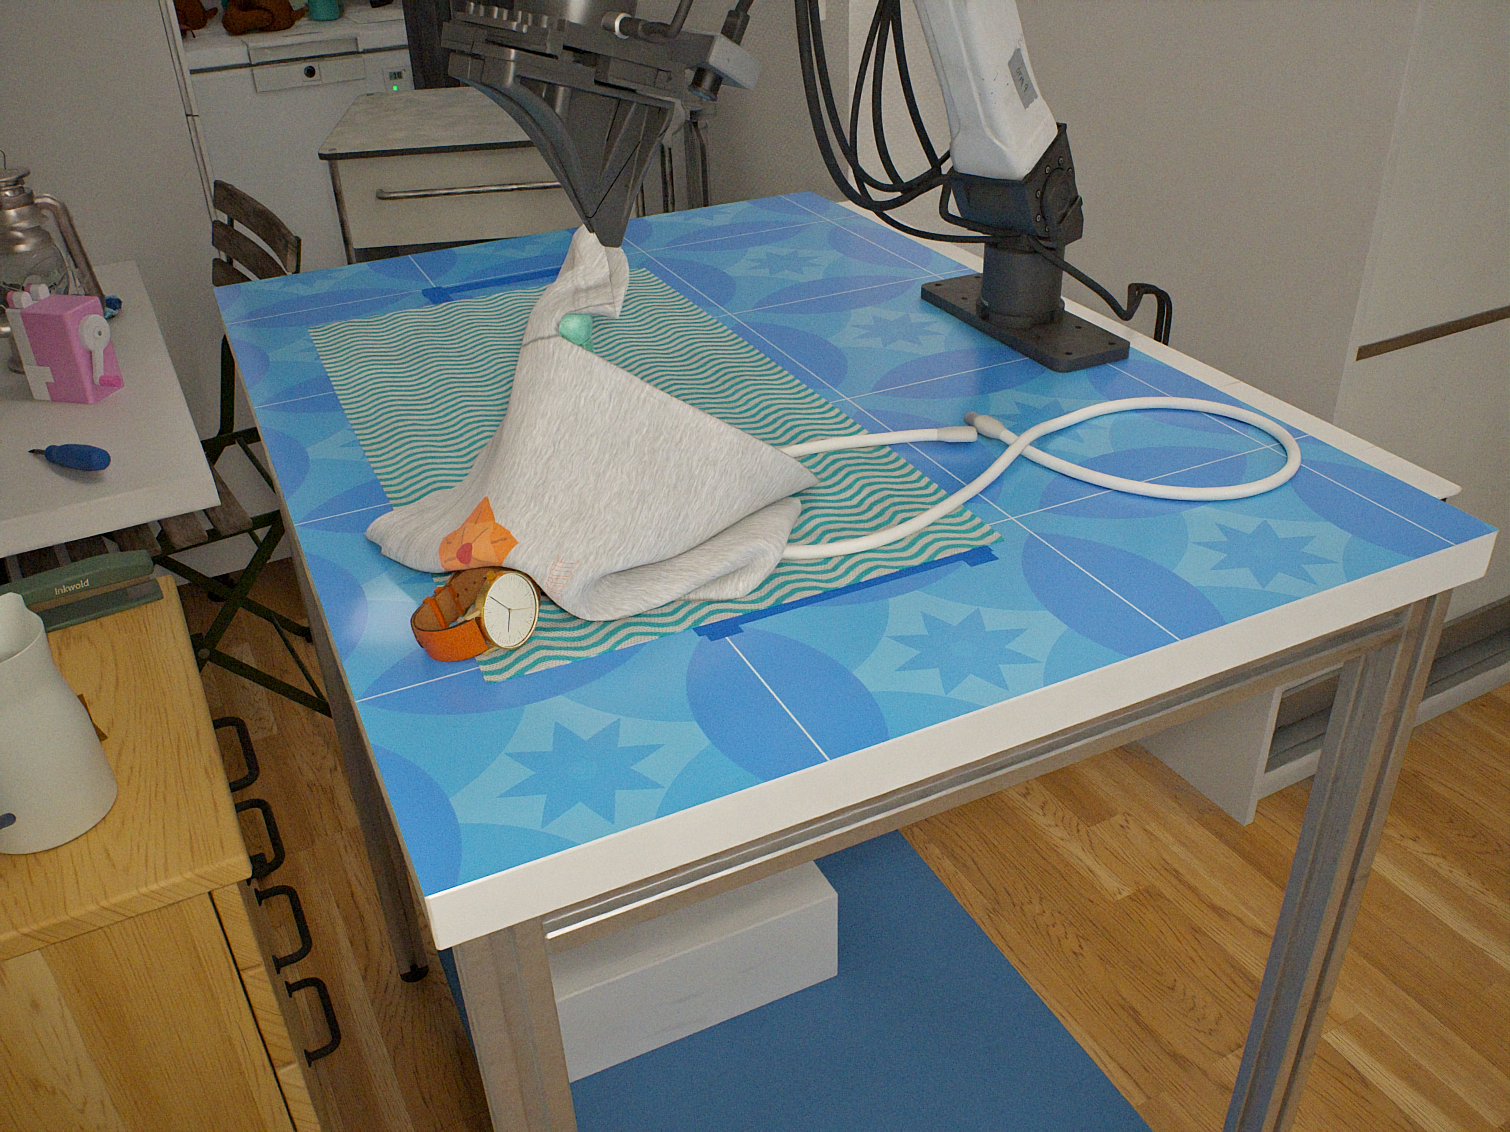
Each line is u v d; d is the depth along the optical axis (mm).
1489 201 1555
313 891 1763
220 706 2136
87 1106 921
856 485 802
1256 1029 982
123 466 1387
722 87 2067
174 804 934
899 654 646
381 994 1606
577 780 571
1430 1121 1405
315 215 3128
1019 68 872
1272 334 1536
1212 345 1628
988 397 914
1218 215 1561
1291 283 1491
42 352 1516
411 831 545
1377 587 706
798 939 1265
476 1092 1479
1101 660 637
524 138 1776
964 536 743
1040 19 1744
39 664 858
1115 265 1746
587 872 544
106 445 1435
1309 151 1419
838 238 1250
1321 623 698
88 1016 888
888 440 845
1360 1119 1411
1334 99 1372
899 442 847
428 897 514
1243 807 1808
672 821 552
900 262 1181
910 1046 1242
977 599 688
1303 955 912
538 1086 620
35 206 1577
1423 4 1258
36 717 860
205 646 1834
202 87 2885
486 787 568
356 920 1715
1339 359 1459
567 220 1849
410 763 584
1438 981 1571
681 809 552
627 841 546
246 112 2952
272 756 2019
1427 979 1574
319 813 1901
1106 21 1637
